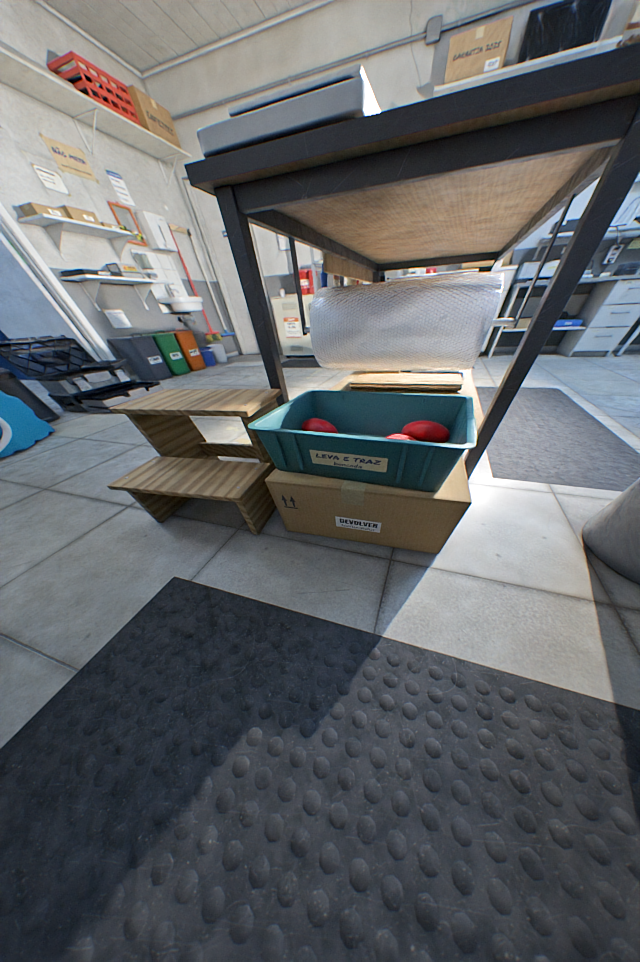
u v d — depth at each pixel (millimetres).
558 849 291
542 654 452
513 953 245
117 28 1825
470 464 843
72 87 1740
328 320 744
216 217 2824
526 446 1079
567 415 1331
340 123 378
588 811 310
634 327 2566
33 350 1743
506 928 256
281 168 440
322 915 266
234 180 469
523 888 272
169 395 703
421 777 340
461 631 490
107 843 309
